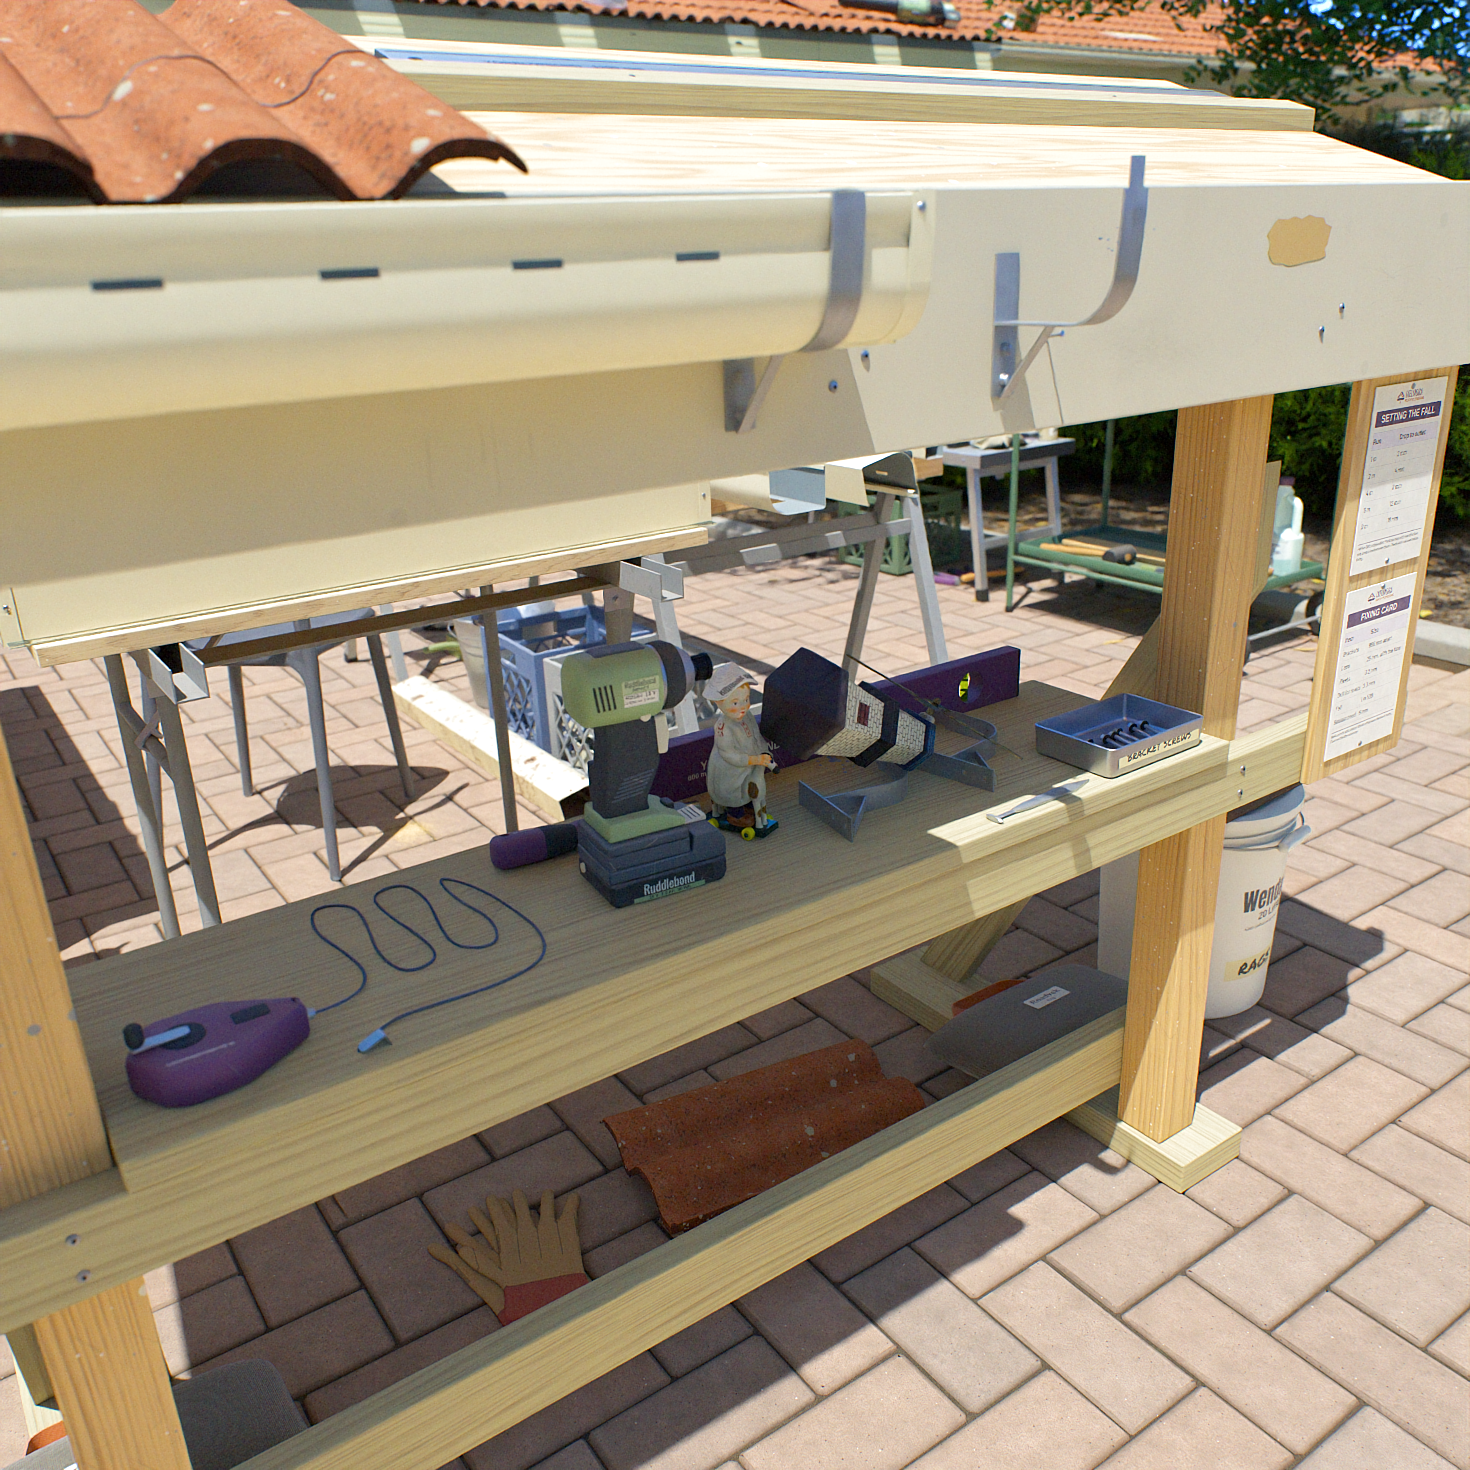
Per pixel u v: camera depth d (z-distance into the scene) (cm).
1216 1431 132.1
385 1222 165.7
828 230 75.7
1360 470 141.7
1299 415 490.8
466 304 64.6
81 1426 90.3
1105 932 208.0
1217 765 143.9
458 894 115.7
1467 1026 196.6
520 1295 150.2
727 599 454.0
